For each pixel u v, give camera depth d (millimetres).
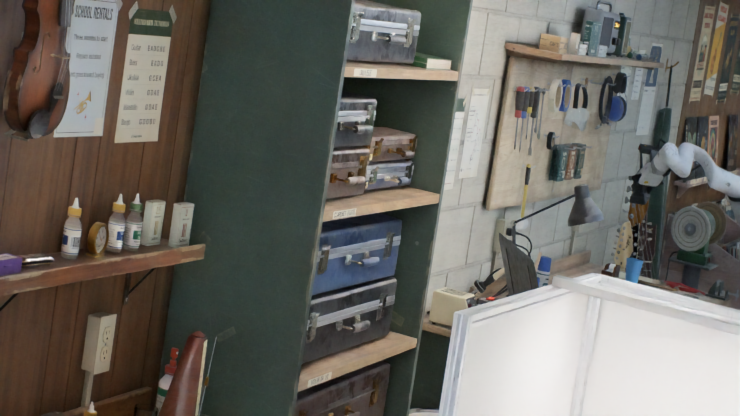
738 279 9934
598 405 3688
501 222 6920
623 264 8436
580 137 7779
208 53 4325
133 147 4093
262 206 4294
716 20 10357
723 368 3585
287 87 4256
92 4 3813
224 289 4340
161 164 4236
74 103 3815
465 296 6137
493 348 3146
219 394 4357
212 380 4362
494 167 6681
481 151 6584
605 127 8174
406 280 5105
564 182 7661
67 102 3583
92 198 3963
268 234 4292
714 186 7976
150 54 4089
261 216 4296
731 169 11462
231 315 4336
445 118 5041
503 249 5862
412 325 5105
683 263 9402
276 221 4283
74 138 3842
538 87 6901
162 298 4366
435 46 5042
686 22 9590
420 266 5088
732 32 10895
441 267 6386
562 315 3512
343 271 4635
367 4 4432
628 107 8677
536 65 6939
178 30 4197
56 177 3802
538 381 3441
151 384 4394
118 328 4186
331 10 4207
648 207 9331
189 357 4103
